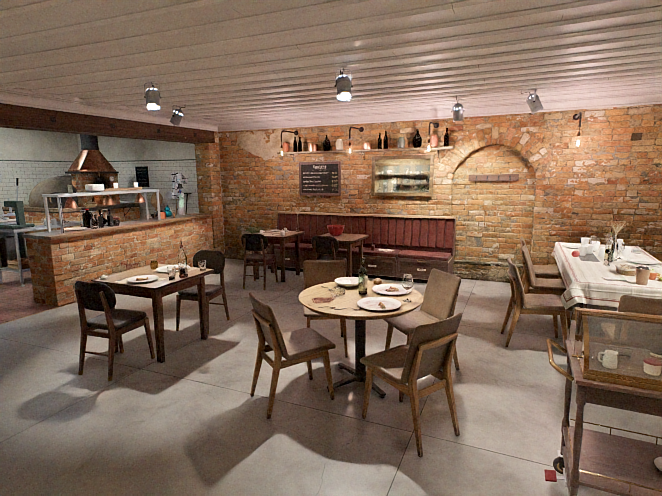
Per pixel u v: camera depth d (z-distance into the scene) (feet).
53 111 18.265
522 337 14.954
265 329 10.476
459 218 23.078
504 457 8.777
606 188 19.883
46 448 9.280
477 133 21.672
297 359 10.364
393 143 23.483
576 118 19.823
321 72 13.909
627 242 19.889
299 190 26.016
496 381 11.876
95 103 19.241
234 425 9.943
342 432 9.624
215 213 28.184
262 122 26.152
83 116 19.483
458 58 12.374
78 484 8.196
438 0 8.199
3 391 11.737
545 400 10.907
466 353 13.681
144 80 14.587
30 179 30.289
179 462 8.727
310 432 9.637
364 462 8.641
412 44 10.813
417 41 10.701
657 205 19.212
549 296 14.505
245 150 27.366
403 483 8.066
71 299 19.558
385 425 9.877
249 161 27.369
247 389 11.564
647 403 6.217
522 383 11.763
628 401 6.308
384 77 14.450
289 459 8.755
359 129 23.641
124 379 12.248
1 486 8.215
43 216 27.258
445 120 22.212
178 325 15.850
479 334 15.245
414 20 9.248
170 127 24.182
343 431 9.660
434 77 14.761
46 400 11.217
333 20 9.174
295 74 14.155
